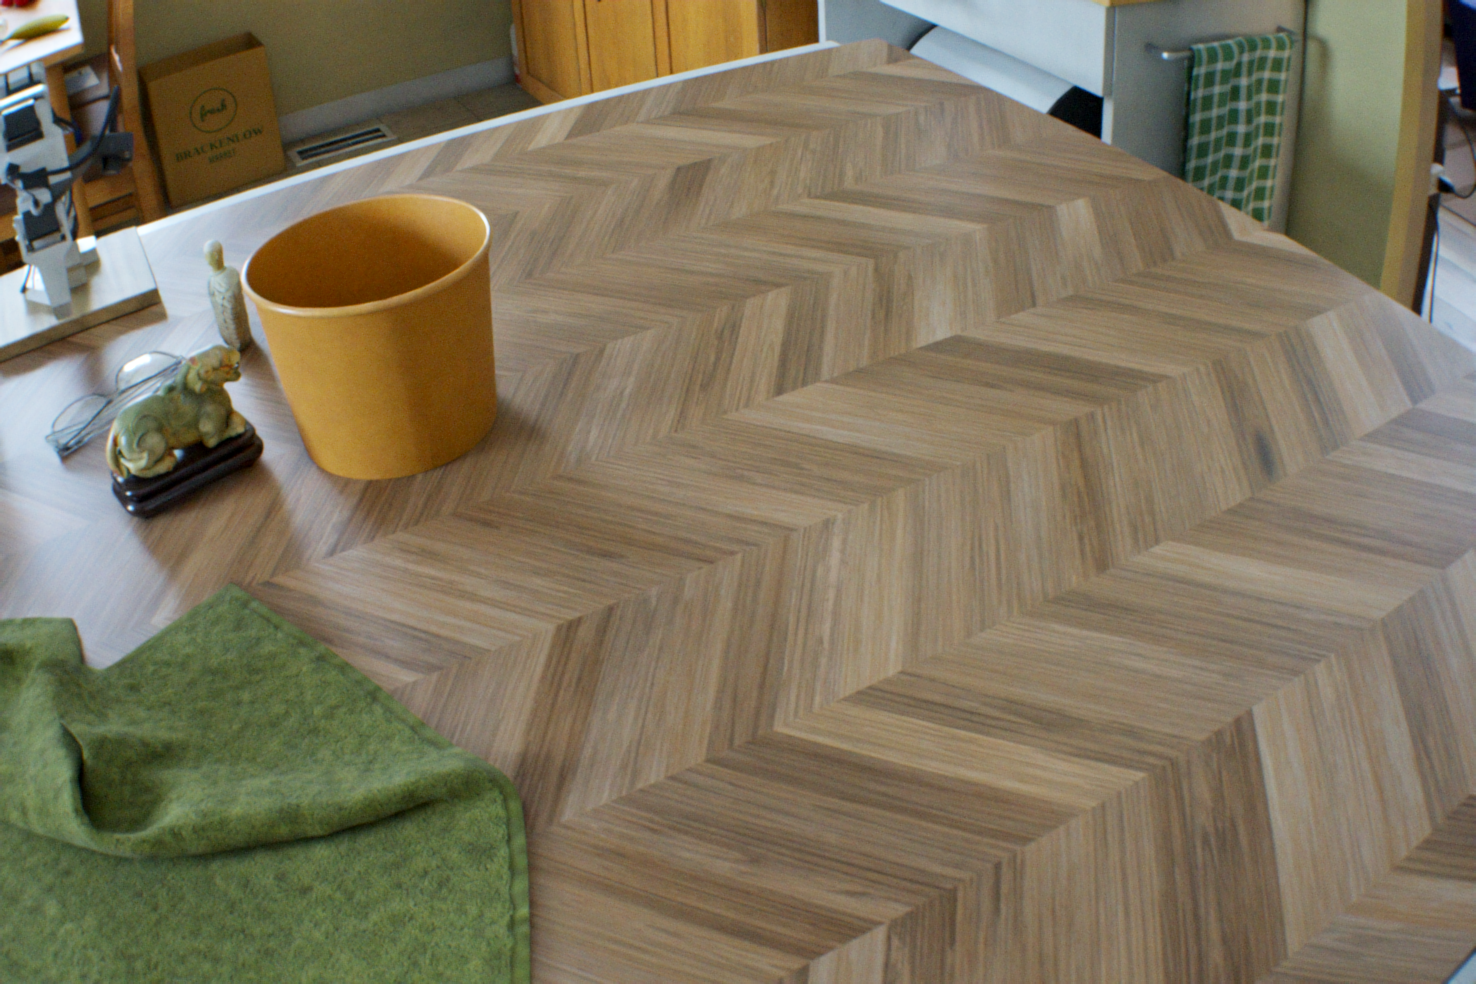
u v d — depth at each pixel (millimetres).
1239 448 919
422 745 734
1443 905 582
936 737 724
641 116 1483
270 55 3449
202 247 1297
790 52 1651
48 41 2145
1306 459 903
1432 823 629
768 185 1309
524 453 963
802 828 679
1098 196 1263
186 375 919
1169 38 1628
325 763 723
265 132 3333
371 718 753
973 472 914
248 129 3303
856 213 1248
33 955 608
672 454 951
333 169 1438
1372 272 1811
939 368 1022
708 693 762
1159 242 1180
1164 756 697
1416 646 741
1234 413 954
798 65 1599
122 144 951
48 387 1095
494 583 850
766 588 832
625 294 1144
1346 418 942
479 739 742
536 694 769
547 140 1443
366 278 1021
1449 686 710
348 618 830
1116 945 602
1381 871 611
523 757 730
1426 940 567
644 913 641
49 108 939
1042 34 1685
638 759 725
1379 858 618
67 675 747
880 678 763
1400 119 1646
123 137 951
